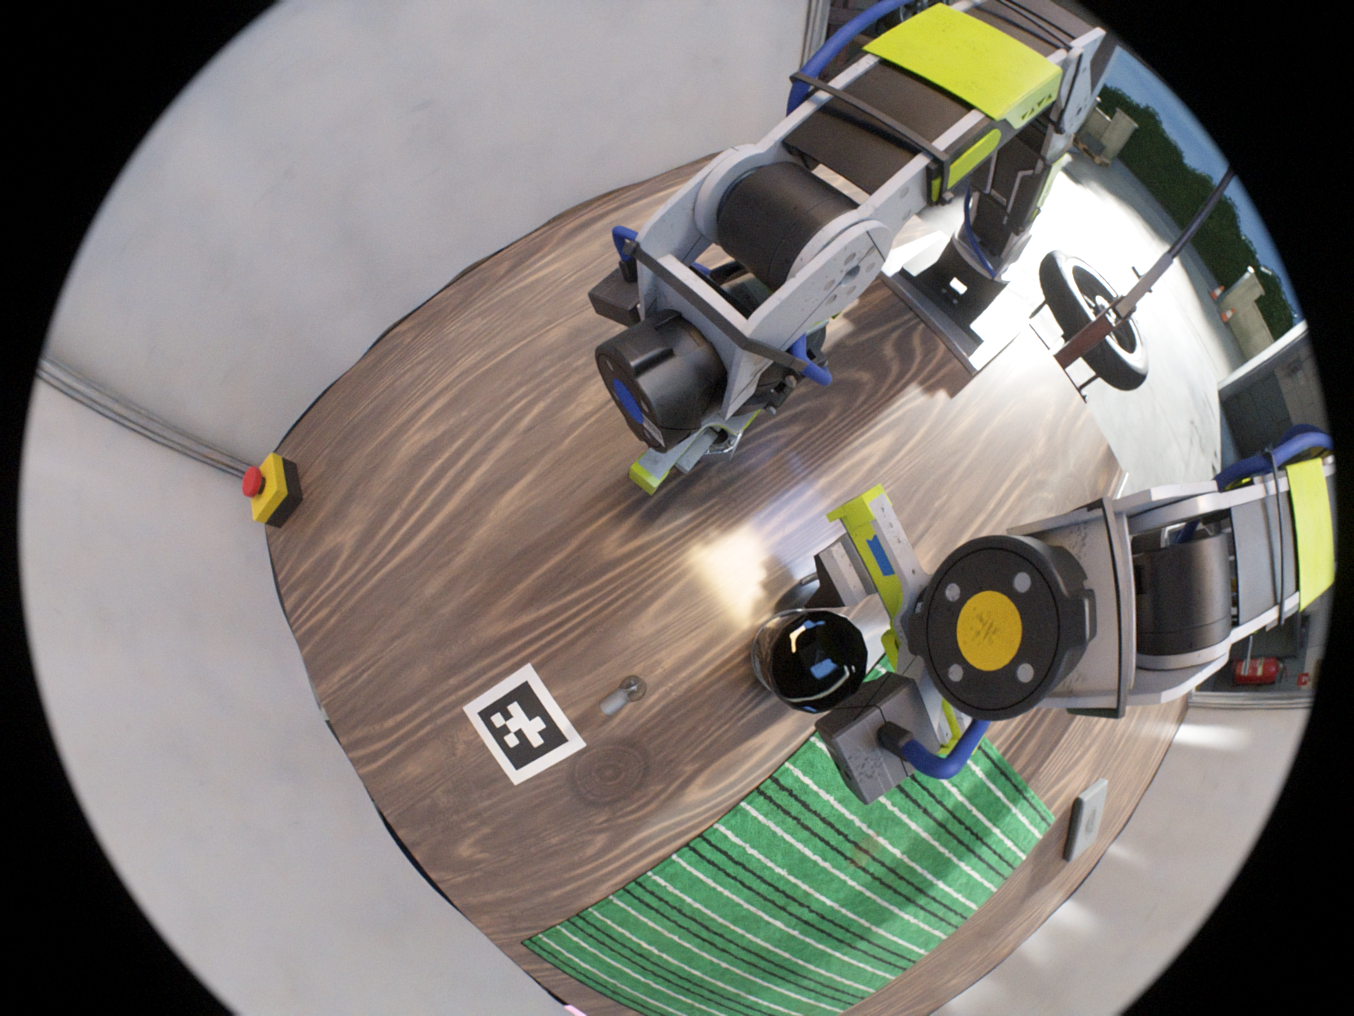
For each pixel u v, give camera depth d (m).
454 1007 0.160
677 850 0.320
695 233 0.160
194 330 0.193
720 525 0.381
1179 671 0.060
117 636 0.094
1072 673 0.098
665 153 0.456
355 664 0.362
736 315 0.156
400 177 0.276
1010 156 0.151
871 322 0.422
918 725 0.140
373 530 0.392
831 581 0.249
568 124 0.342
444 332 0.440
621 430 0.402
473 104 0.244
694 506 0.385
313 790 0.256
